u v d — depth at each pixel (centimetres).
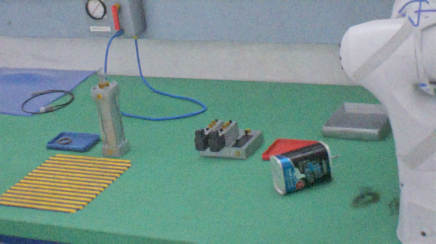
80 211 233.3
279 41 276.0
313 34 270.9
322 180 226.7
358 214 213.3
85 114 283.3
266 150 243.4
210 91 284.1
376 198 218.0
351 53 192.3
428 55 188.1
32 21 312.0
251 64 287.5
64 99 295.7
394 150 236.2
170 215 225.1
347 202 218.3
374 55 190.1
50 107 289.1
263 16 275.9
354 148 240.1
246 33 279.8
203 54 293.6
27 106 295.0
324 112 260.3
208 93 283.0
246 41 280.6
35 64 322.6
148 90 291.8
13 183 251.7
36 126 281.2
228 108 271.8
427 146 192.8
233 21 280.5
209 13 283.2
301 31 272.2
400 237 201.7
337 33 267.7
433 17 191.4
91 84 302.9
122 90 294.9
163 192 235.2
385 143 239.9
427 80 189.5
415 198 196.3
